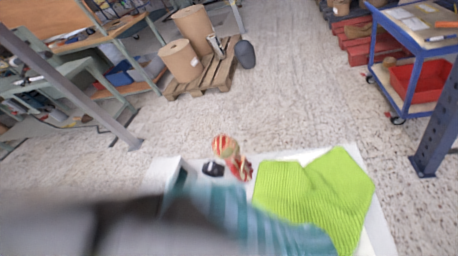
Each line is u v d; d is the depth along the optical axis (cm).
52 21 179.1
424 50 89.9
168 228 6.3
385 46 181.4
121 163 168.3
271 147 143.4
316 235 30.7
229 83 214.8
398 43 180.0
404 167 111.3
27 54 117.3
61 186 165.0
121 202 6.9
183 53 204.1
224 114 184.1
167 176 47.1
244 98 195.2
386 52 195.6
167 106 218.0
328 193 43.2
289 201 45.2
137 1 782.9
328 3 287.7
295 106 169.3
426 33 101.1
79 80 244.6
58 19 177.6
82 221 5.2
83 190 155.9
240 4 456.2
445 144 87.7
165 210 7.0
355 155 50.1
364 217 38.5
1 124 239.2
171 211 7.0
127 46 444.2
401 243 87.8
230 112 184.2
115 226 5.5
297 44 253.9
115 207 6.5
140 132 194.5
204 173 54.2
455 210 91.8
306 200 44.5
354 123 141.7
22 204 5.4
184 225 6.2
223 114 184.5
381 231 37.5
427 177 104.4
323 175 47.9
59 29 184.1
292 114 163.1
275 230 17.2
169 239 5.3
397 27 93.3
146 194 8.2
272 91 192.8
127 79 244.8
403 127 130.0
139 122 207.8
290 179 49.0
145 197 7.8
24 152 217.9
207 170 51.1
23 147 226.3
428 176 104.6
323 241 30.9
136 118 214.9
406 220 93.4
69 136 220.3
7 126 263.2
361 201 40.6
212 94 214.3
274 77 210.1
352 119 144.7
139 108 228.2
